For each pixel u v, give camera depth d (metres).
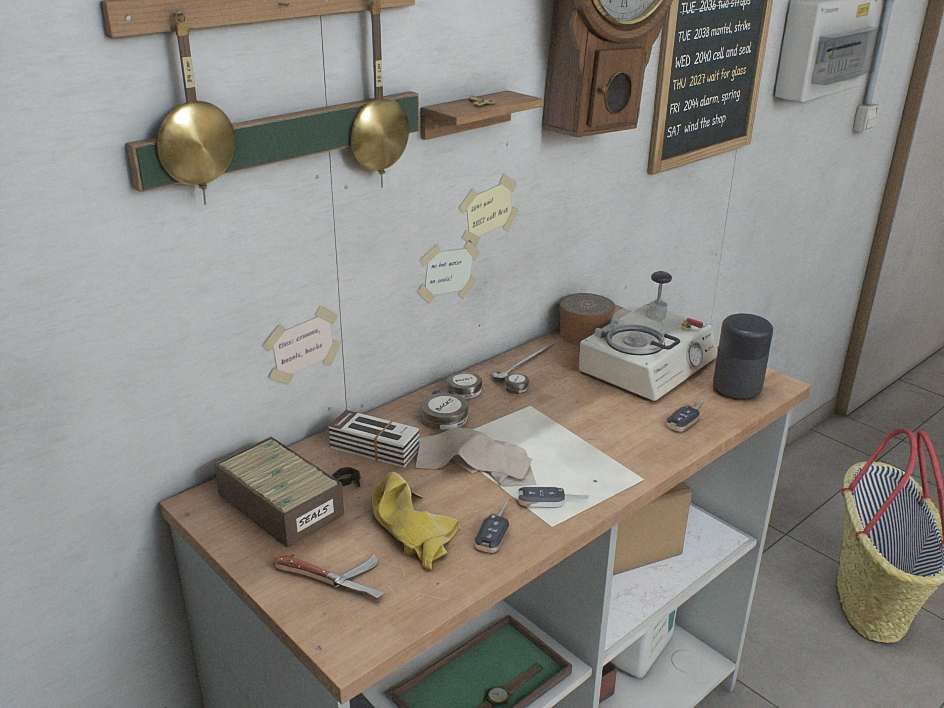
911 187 3.016
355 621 1.246
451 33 1.549
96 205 1.242
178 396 1.440
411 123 1.527
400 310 1.702
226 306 1.441
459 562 1.353
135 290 1.326
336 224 1.529
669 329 1.874
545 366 1.886
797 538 2.761
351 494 1.497
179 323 1.395
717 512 2.086
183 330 1.404
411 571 1.335
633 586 1.884
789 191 2.561
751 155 2.352
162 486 1.482
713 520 2.077
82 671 1.506
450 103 1.584
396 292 1.678
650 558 1.930
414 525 1.370
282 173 1.423
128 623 1.535
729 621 2.167
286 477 1.435
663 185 2.134
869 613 2.354
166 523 1.514
